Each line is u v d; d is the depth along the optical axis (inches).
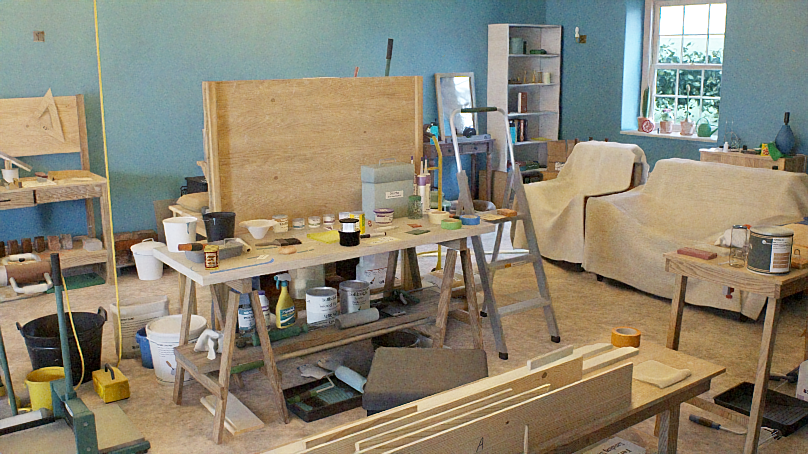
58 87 222.61
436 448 76.12
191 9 242.43
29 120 216.44
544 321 186.66
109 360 163.67
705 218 206.21
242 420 134.61
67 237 217.24
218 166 147.58
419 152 176.12
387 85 169.36
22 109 215.51
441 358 117.18
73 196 208.78
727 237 127.41
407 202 162.75
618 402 93.16
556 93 331.99
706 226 203.82
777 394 139.00
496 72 316.34
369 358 164.46
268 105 153.11
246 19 254.01
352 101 164.66
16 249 210.85
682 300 125.33
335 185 165.58
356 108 165.55
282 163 157.11
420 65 299.67
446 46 305.76
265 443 127.85
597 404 90.68
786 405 137.69
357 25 279.80
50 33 218.83
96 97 229.56
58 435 125.19
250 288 125.60
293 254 132.46
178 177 249.06
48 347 146.32
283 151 156.80
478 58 316.69
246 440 128.87
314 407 140.99
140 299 169.53
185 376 150.53
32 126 217.85
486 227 153.99
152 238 226.14
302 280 173.62
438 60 304.52
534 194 236.55
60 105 221.49
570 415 87.96
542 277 173.42
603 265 214.52
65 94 224.11
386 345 155.26
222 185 150.06
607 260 213.54
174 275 229.15
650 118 305.15
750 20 260.77
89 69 227.00
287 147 157.19
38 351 147.01
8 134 214.37
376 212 154.12
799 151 253.08
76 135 225.57
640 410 94.79
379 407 106.02
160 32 237.80
